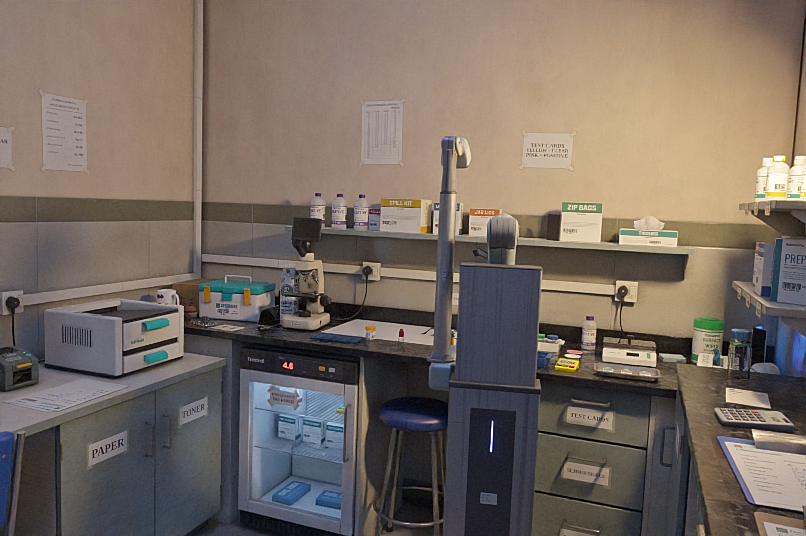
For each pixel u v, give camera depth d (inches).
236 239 130.43
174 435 94.31
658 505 82.73
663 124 100.10
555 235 100.92
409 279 117.27
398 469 105.51
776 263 66.39
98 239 108.61
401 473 116.29
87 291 106.27
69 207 102.71
